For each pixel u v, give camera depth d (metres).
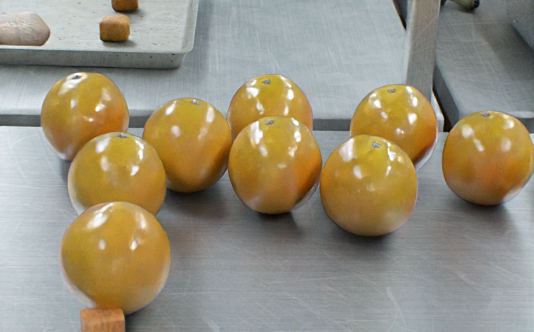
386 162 1.044
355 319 0.966
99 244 0.911
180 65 1.439
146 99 1.353
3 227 1.081
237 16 1.616
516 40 1.568
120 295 0.917
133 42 1.509
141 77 1.411
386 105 1.156
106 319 0.909
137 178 1.032
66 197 1.136
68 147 1.163
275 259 1.046
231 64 1.457
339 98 1.374
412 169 1.064
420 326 0.960
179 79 1.409
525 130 1.122
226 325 0.952
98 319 0.908
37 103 1.332
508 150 1.100
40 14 1.592
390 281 1.020
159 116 1.118
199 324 0.952
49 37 1.515
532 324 0.968
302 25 1.592
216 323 0.954
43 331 0.936
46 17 1.582
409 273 1.033
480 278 1.029
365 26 1.597
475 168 1.103
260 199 1.083
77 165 1.044
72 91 1.158
